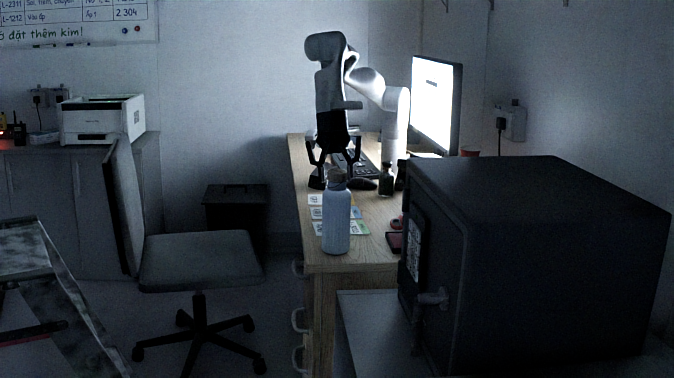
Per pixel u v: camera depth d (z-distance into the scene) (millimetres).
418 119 2223
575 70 1344
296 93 2914
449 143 1830
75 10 2800
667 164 980
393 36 2844
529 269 709
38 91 2866
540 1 1521
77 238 2635
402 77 2892
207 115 2942
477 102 2078
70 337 1170
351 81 1649
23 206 2600
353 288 1270
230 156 2991
